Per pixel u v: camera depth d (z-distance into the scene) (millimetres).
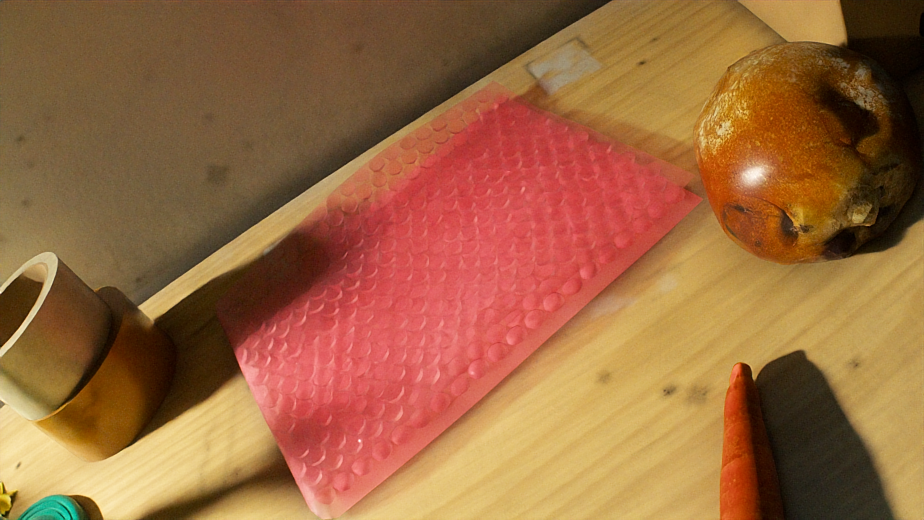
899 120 241
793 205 250
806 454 222
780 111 251
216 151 483
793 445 227
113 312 420
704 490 234
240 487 341
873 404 220
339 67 474
